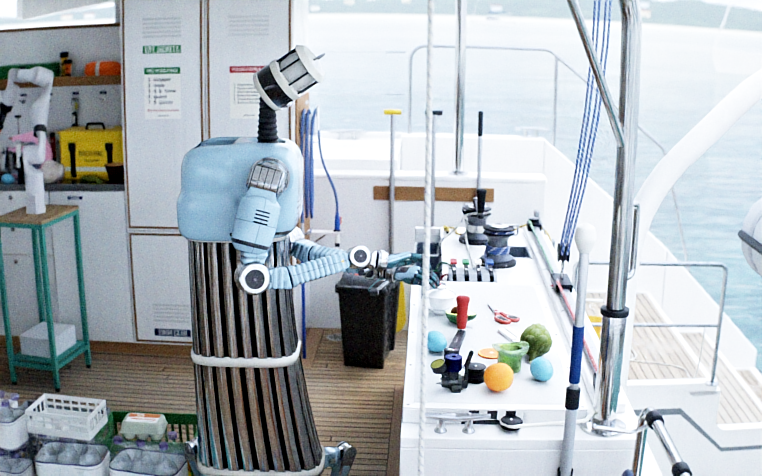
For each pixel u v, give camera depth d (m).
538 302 3.049
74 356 4.431
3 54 4.951
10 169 5.122
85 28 4.896
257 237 2.584
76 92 4.990
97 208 4.608
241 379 2.923
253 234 2.580
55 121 5.038
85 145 4.748
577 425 2.227
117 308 4.741
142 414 3.203
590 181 5.894
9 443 3.155
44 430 3.141
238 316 2.869
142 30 4.368
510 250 3.955
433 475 2.192
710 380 4.360
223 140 2.917
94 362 4.681
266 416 2.933
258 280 2.606
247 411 2.951
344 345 4.691
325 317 5.277
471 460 2.177
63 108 5.017
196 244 2.800
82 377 4.476
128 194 4.578
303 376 3.036
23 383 4.362
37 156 4.149
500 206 5.068
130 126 4.493
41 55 4.944
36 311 4.771
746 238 3.615
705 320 6.042
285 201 2.740
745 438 4.453
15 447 3.169
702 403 4.409
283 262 2.849
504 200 5.058
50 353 4.232
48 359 4.298
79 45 4.922
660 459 4.478
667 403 4.392
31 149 4.148
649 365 4.732
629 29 1.947
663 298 6.036
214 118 4.464
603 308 2.129
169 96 4.445
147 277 4.688
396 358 4.842
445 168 5.940
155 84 4.433
